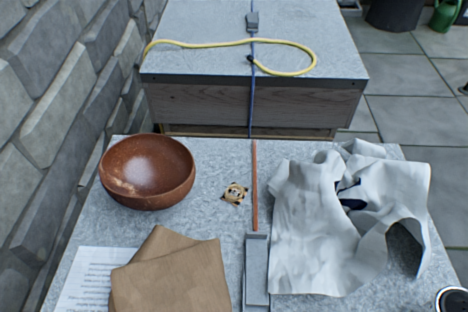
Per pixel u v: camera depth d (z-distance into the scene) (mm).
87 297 373
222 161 518
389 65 2291
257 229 426
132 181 471
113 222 441
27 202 706
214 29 822
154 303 344
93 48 959
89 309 364
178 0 943
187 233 430
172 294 350
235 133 845
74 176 889
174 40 783
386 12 2556
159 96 737
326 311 365
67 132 861
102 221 442
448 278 391
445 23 2560
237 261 404
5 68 595
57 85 787
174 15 876
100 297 373
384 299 374
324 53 745
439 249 416
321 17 871
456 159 1684
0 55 612
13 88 616
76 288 380
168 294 349
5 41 624
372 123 1871
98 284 383
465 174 1616
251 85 692
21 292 684
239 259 406
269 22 850
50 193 770
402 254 411
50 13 749
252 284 370
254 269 382
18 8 636
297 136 845
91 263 401
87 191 947
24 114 649
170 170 480
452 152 1718
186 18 864
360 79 680
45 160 745
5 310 639
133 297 343
